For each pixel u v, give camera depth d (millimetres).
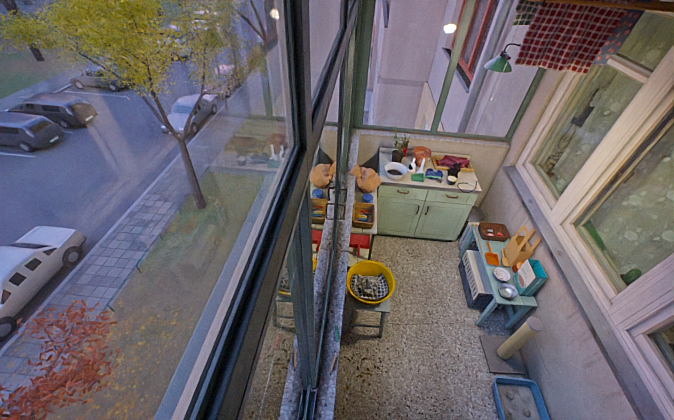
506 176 2847
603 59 1545
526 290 2189
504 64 2165
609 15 1297
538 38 1388
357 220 2236
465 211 2798
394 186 2663
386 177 2663
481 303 2669
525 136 2594
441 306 2636
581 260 1902
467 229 2990
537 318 1998
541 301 2174
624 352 1550
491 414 2052
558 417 1904
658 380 1389
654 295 1433
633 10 1367
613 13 1292
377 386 2140
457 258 3045
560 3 1290
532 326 1954
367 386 2137
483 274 2592
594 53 1407
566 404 1849
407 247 3116
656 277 1433
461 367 2268
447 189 2614
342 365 2231
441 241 3204
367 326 2315
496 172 3049
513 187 2622
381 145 2944
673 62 1450
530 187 2519
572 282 1866
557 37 1380
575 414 1774
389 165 2709
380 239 3177
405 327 2476
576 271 1923
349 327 2449
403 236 3204
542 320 2143
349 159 2486
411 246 3129
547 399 2017
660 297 1406
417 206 2805
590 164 1902
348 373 2193
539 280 2093
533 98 2525
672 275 1363
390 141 2905
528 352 2265
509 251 2463
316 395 1210
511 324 2448
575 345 1824
